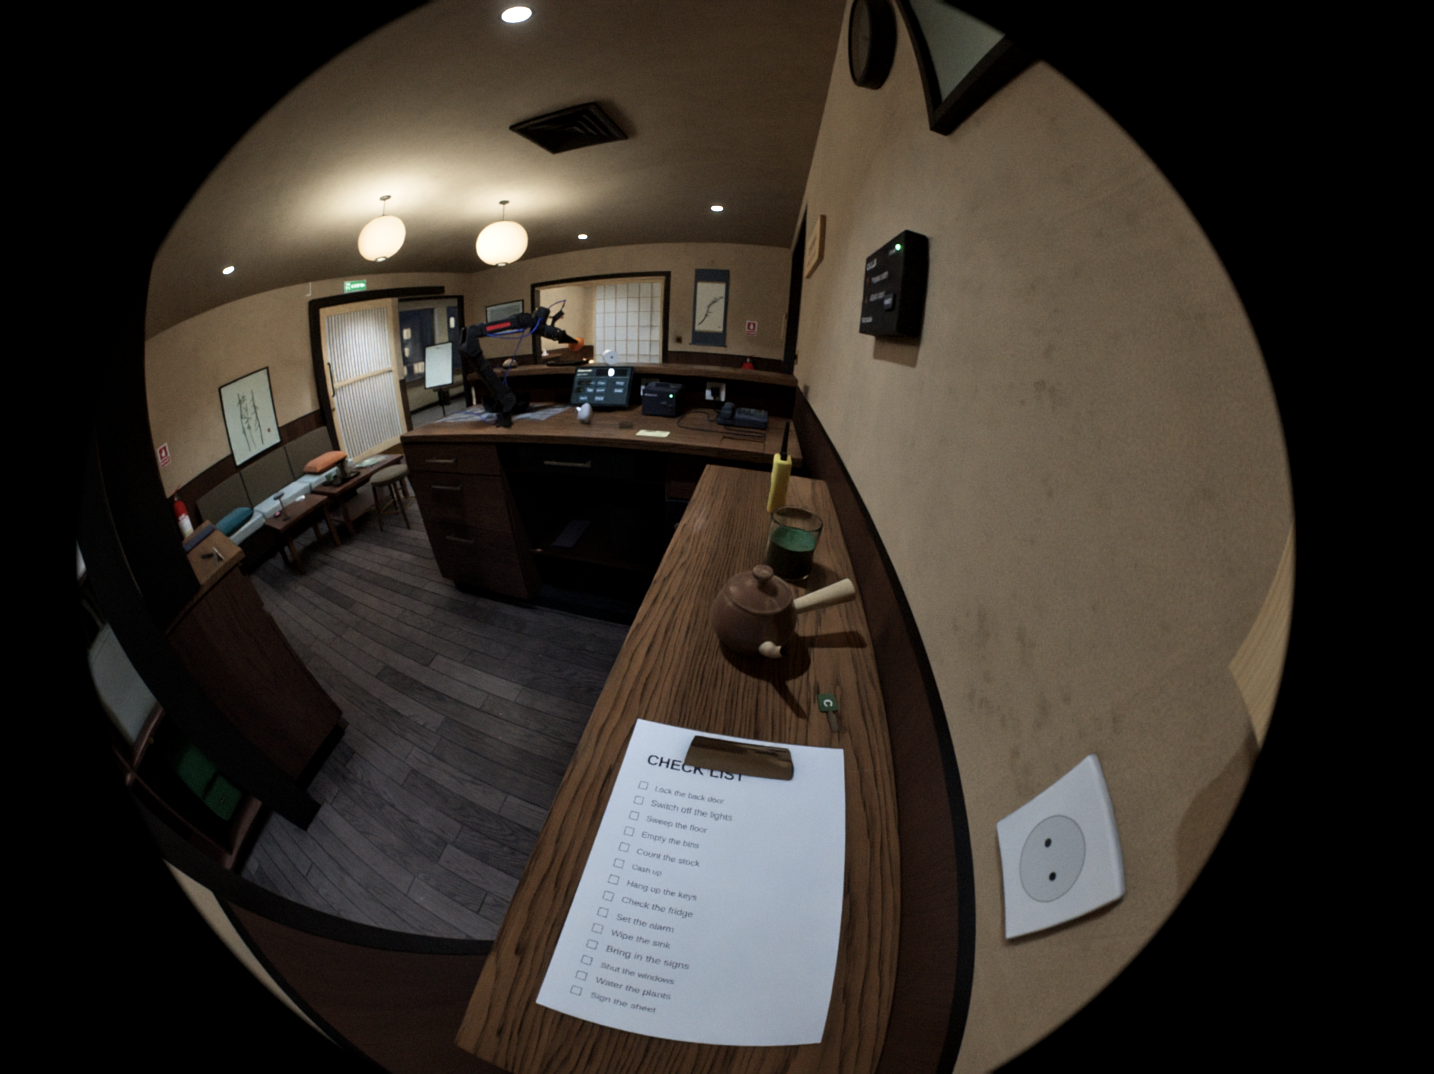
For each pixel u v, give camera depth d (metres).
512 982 0.115
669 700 0.374
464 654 1.452
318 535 2.119
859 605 0.512
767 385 1.486
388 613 1.594
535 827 0.885
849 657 0.428
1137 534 0.084
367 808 0.757
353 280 2.199
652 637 0.450
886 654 0.398
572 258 3.773
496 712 1.233
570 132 0.954
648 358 4.471
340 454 2.523
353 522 2.398
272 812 0.519
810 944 0.158
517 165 1.214
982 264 0.194
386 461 2.456
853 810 0.263
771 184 1.649
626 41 0.326
